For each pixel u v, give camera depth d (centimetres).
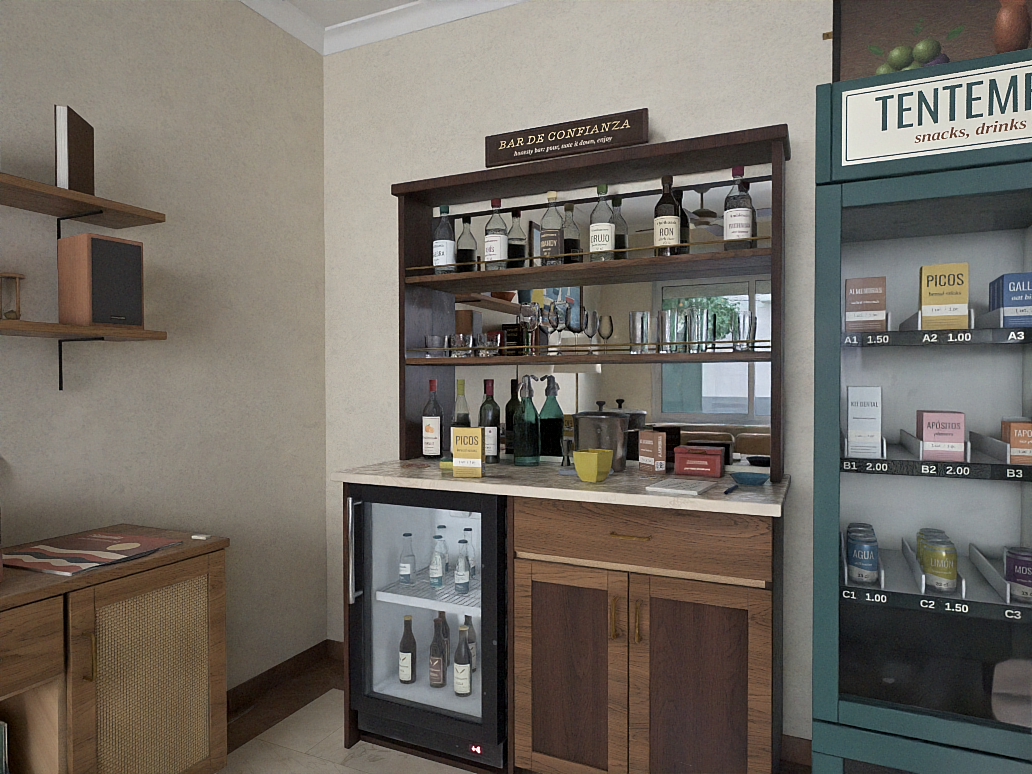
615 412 213.9
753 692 162.7
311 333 279.2
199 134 228.4
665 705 172.6
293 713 240.2
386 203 272.1
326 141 284.9
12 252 175.8
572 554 182.3
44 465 183.3
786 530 209.2
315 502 282.0
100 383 197.4
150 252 211.9
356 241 278.9
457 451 201.2
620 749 177.3
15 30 176.1
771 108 209.1
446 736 204.9
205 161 230.7
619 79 229.8
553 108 240.3
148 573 160.9
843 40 199.4
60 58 186.6
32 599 136.8
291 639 269.6
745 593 163.1
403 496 206.3
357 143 277.9
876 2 195.6
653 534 172.6
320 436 284.6
